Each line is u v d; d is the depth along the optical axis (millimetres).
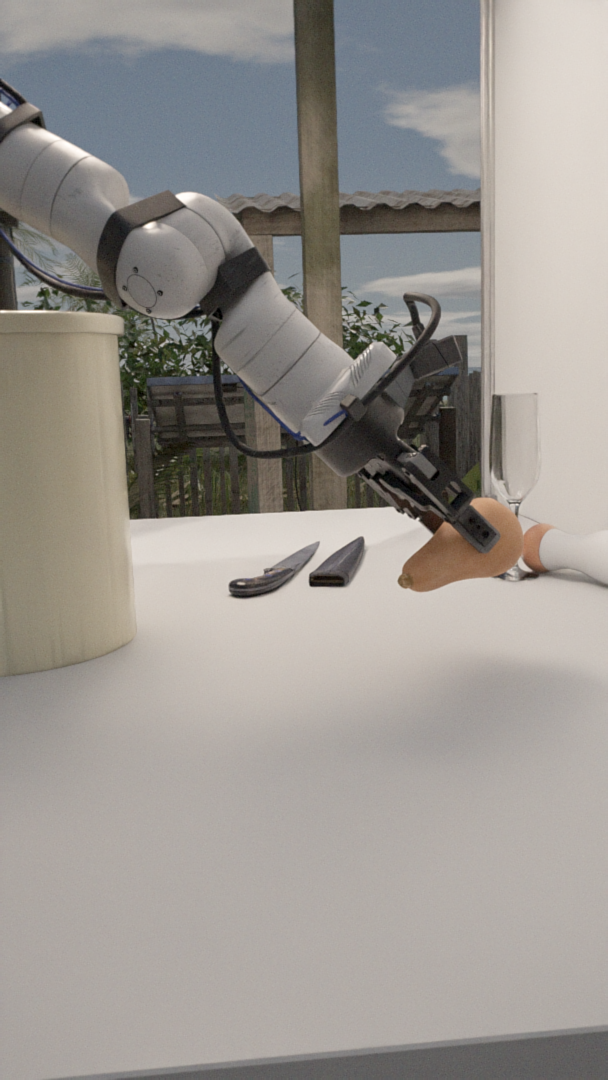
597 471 1308
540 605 1021
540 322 1498
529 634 913
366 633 937
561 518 1452
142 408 13978
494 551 787
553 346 1448
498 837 522
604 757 623
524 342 1578
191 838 534
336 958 420
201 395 4611
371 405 754
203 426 4856
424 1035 369
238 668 840
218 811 566
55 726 715
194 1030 377
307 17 2017
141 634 964
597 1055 372
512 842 516
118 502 909
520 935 432
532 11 1463
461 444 5412
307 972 411
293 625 977
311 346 744
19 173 726
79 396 848
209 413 4889
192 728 701
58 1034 377
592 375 1308
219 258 736
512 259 1616
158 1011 389
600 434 1292
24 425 816
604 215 1243
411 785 591
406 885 477
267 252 2392
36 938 443
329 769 620
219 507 8040
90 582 874
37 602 842
